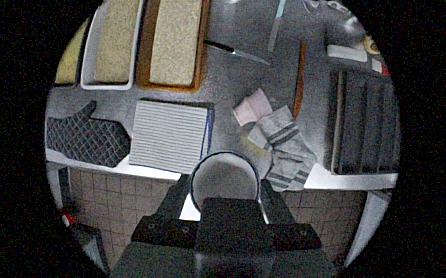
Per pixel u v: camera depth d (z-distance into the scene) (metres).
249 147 0.472
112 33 0.428
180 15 0.426
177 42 0.433
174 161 0.454
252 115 0.398
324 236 1.465
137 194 1.414
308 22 0.441
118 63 0.435
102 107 0.460
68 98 0.456
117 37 0.430
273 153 0.452
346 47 0.428
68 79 0.441
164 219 0.093
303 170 0.477
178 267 0.065
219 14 0.439
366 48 0.444
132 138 0.448
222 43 0.446
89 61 0.422
